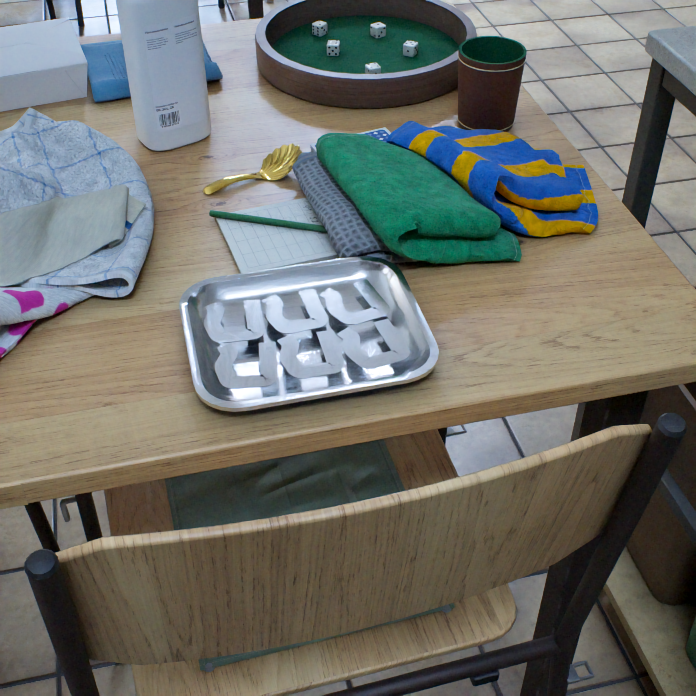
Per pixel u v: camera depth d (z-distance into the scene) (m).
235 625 0.694
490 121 1.071
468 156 0.919
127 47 0.998
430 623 0.952
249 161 1.048
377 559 0.659
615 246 0.924
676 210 2.313
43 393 0.775
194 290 0.846
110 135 1.094
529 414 1.796
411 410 0.758
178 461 0.728
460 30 1.245
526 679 1.257
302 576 0.651
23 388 0.779
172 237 0.940
